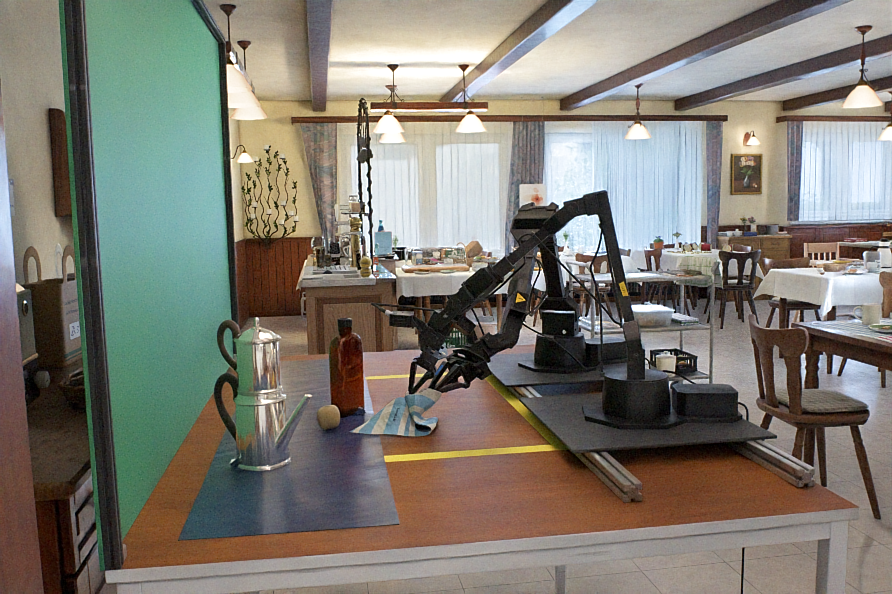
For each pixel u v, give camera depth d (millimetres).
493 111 10173
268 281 9959
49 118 2798
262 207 9867
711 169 10512
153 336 1339
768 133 10774
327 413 1607
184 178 1692
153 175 1385
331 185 9788
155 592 1020
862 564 2832
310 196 9942
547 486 1271
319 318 4916
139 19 1311
